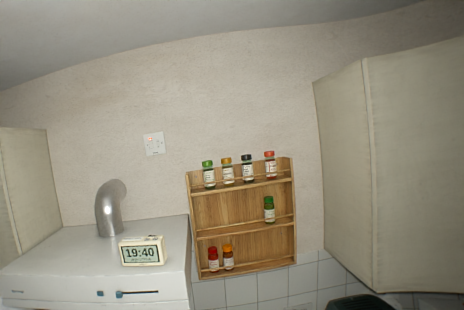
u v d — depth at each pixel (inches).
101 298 22.72
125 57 37.90
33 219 33.88
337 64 34.08
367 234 25.34
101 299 22.74
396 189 23.08
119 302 22.54
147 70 37.75
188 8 27.12
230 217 38.48
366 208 25.23
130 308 22.47
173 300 21.87
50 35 26.79
